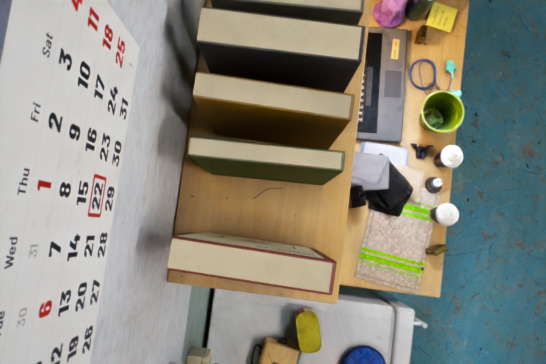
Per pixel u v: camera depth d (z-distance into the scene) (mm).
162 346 785
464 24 1539
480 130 2270
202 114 758
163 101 592
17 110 268
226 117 609
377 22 1528
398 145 1510
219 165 607
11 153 268
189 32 690
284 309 1384
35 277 314
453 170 2256
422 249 1480
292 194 748
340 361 1373
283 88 527
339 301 1386
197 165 752
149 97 529
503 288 2214
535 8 2314
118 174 454
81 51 340
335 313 1383
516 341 2196
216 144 543
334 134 612
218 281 739
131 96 463
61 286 357
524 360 2189
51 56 299
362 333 1378
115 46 405
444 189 1499
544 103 2279
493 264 2223
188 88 732
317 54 509
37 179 301
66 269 362
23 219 290
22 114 274
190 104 764
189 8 671
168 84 606
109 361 504
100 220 421
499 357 2191
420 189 1475
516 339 2197
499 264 2222
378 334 1378
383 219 1488
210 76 528
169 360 868
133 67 458
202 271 507
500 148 2263
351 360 1346
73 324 389
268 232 744
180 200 748
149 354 694
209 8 514
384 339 1377
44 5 283
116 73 415
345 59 509
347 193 748
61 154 329
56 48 304
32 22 272
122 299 523
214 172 711
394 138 1487
